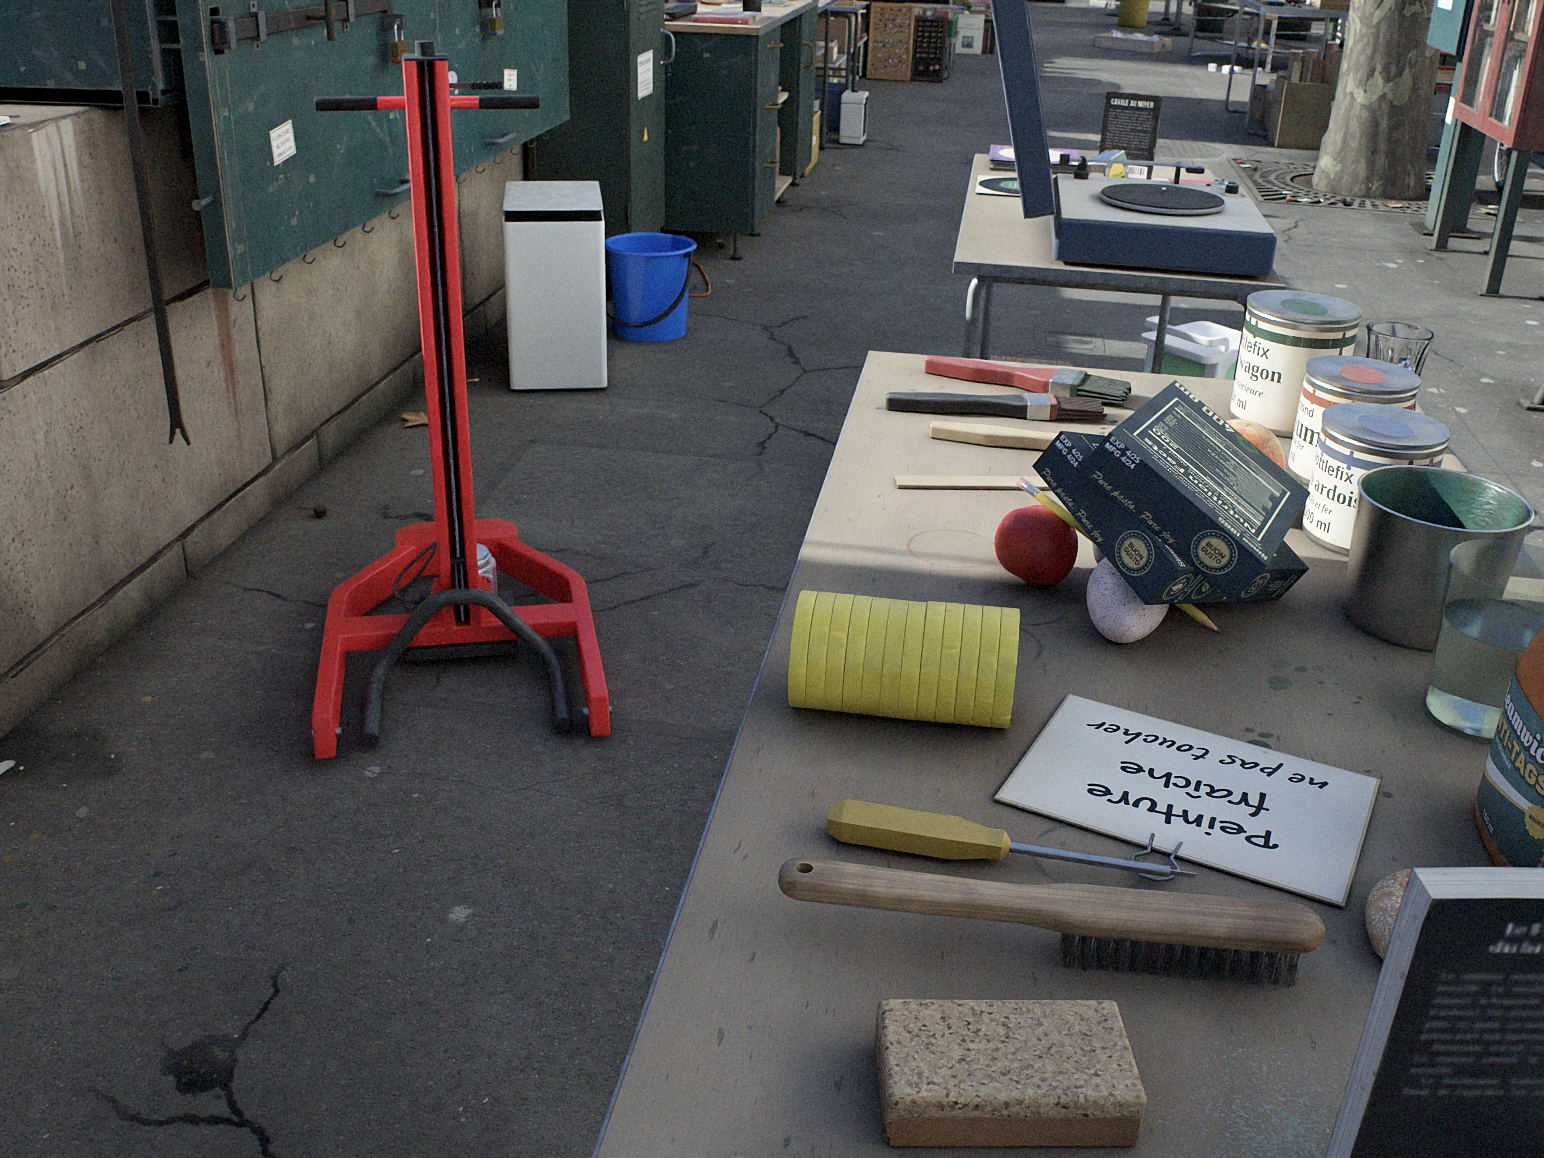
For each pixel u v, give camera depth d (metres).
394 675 2.445
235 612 2.631
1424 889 0.502
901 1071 0.609
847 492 1.257
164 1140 1.531
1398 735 0.920
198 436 2.756
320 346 3.234
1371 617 1.038
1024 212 2.172
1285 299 1.434
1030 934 0.736
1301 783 0.862
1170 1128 0.620
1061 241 2.182
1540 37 4.685
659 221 4.871
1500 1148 0.549
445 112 2.065
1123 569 0.973
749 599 2.742
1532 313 4.883
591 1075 1.644
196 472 2.761
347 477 3.225
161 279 2.415
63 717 2.289
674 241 4.305
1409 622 1.017
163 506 2.655
